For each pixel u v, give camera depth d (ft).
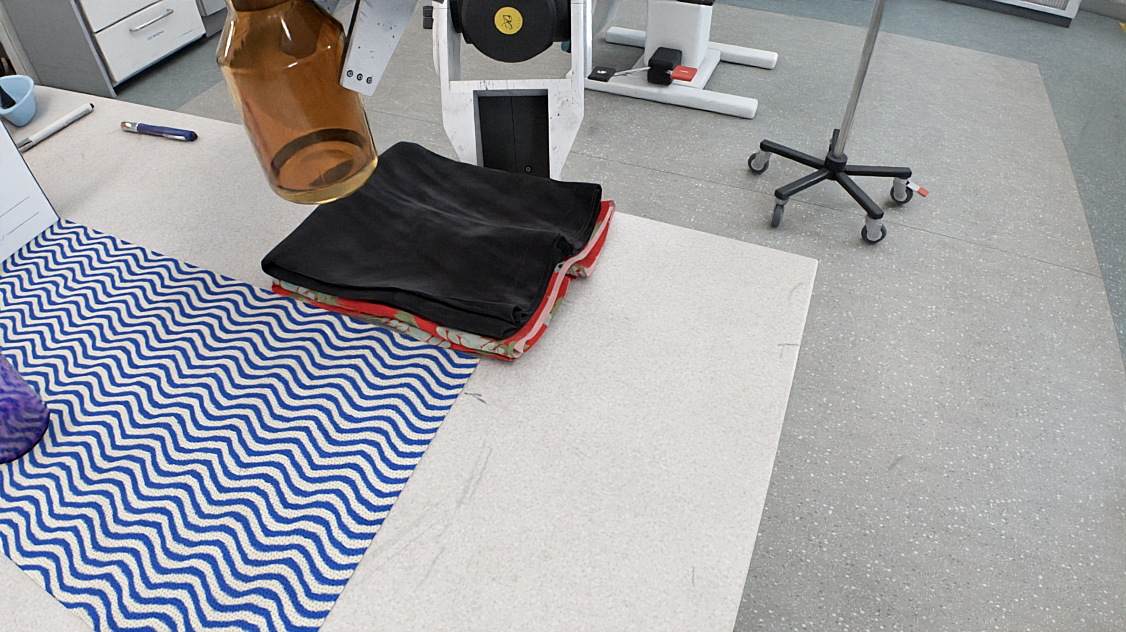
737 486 1.389
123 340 1.728
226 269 1.936
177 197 2.223
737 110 7.690
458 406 1.556
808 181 6.114
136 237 2.066
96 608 1.199
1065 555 3.813
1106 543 3.842
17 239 2.019
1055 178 6.822
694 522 1.333
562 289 1.776
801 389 4.841
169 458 1.456
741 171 6.927
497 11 2.193
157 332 1.748
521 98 2.396
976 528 3.992
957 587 3.727
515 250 1.792
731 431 1.489
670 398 1.560
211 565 1.272
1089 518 3.979
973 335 5.182
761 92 8.212
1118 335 5.132
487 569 1.272
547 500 1.376
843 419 4.638
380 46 1.110
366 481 1.411
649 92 8.000
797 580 3.819
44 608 1.195
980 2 10.537
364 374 1.627
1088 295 5.487
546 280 1.753
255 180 2.279
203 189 2.252
